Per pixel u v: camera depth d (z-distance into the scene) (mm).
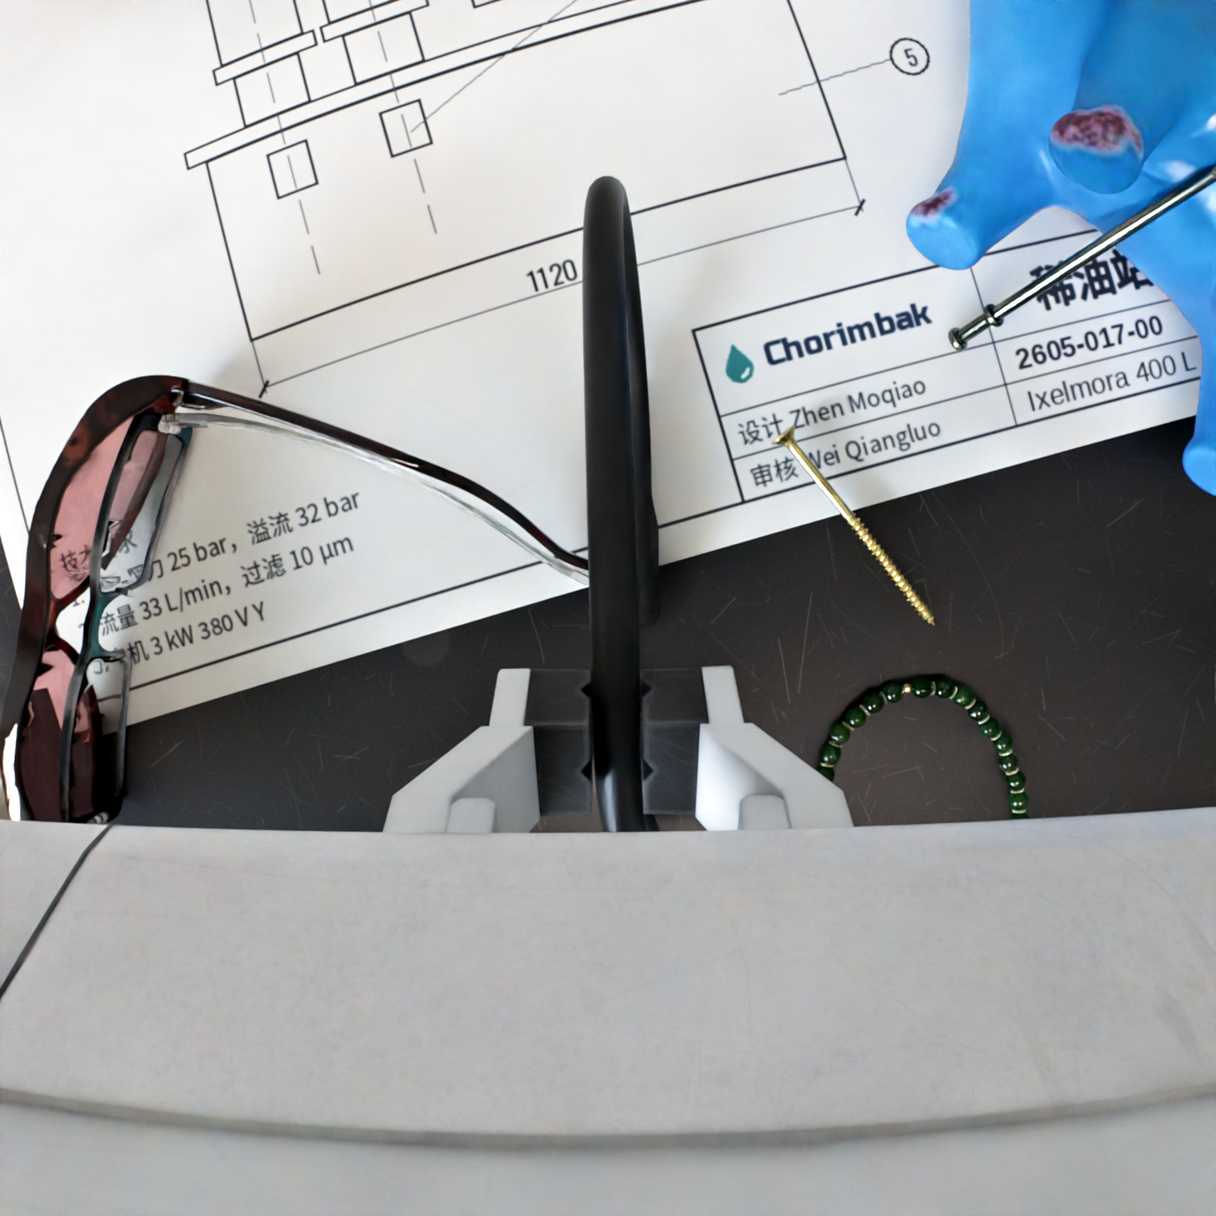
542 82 252
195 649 275
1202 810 104
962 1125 74
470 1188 72
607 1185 72
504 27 250
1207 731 267
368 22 251
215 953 89
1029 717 268
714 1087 77
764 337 258
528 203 256
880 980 86
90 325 264
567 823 277
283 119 255
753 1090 77
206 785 280
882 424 260
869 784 272
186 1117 75
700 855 101
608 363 146
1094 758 269
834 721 271
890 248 254
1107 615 264
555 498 266
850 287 255
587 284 155
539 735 137
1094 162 173
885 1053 79
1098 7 181
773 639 268
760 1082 78
